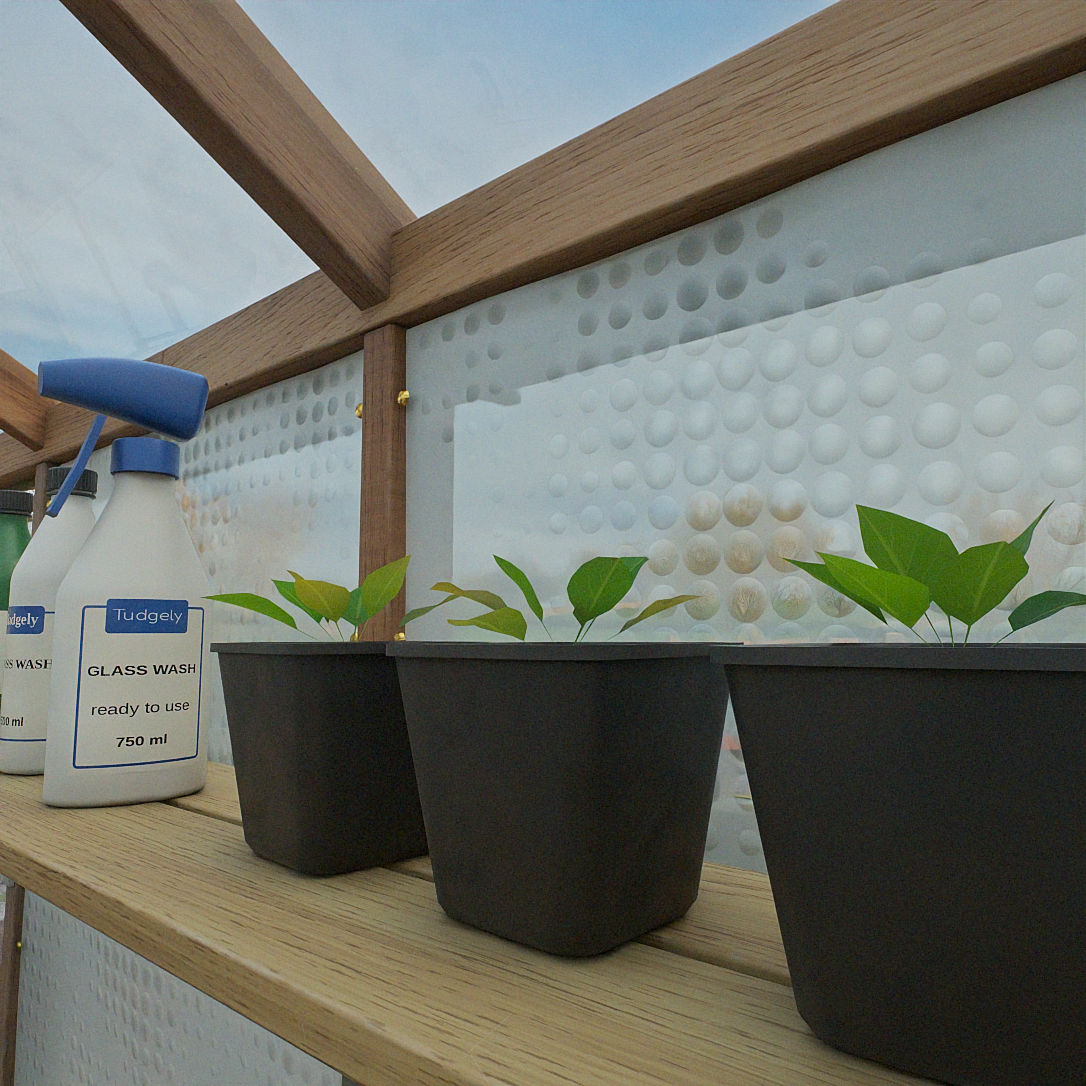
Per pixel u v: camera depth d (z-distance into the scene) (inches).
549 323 17.63
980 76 11.68
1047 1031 6.08
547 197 17.15
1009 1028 6.23
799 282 13.98
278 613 13.25
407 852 13.35
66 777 17.60
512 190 17.87
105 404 19.04
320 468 23.08
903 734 6.61
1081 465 11.02
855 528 13.11
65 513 23.30
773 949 9.60
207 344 26.85
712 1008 8.09
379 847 12.94
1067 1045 6.00
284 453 24.36
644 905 9.78
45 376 18.32
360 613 15.19
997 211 11.95
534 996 8.37
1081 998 5.94
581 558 16.54
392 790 13.05
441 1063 7.15
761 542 14.20
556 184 17.01
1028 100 11.73
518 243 17.61
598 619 16.11
